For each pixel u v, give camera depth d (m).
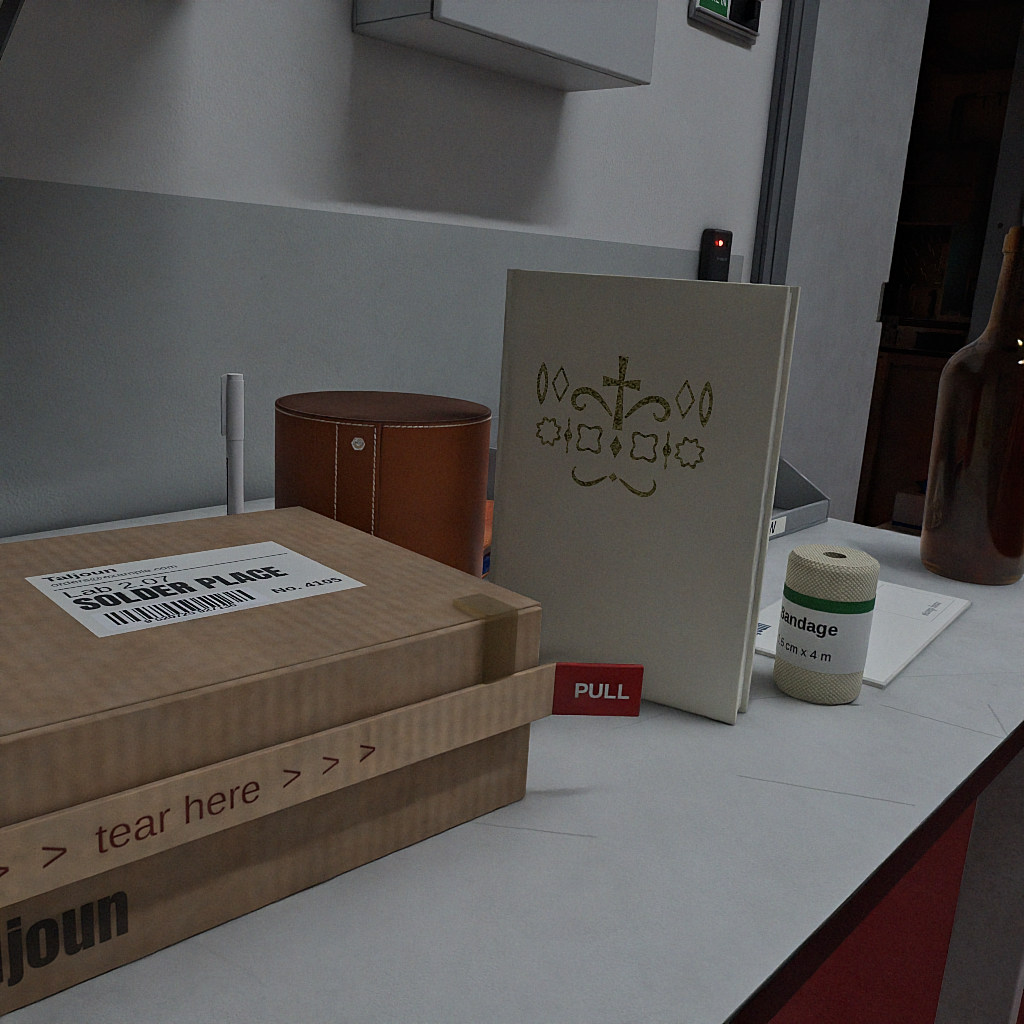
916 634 0.627
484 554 0.717
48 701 0.280
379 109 0.902
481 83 0.987
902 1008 1.603
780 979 0.319
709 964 0.317
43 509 0.746
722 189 1.353
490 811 0.396
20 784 0.261
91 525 0.767
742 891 0.356
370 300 0.938
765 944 0.328
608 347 0.489
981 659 0.600
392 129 0.917
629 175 1.195
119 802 0.278
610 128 1.150
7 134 0.676
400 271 0.958
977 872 0.869
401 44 0.898
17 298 0.702
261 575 0.400
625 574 0.505
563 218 1.121
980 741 0.489
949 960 0.897
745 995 0.304
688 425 0.474
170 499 0.824
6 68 0.667
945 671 0.577
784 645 0.528
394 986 0.298
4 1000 0.276
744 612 0.476
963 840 2.112
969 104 9.661
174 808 0.290
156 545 0.433
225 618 0.352
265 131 0.821
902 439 4.134
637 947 0.322
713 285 0.456
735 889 0.357
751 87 1.356
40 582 0.376
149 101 0.744
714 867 0.369
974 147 9.672
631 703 0.398
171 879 0.304
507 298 0.513
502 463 0.533
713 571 0.480
